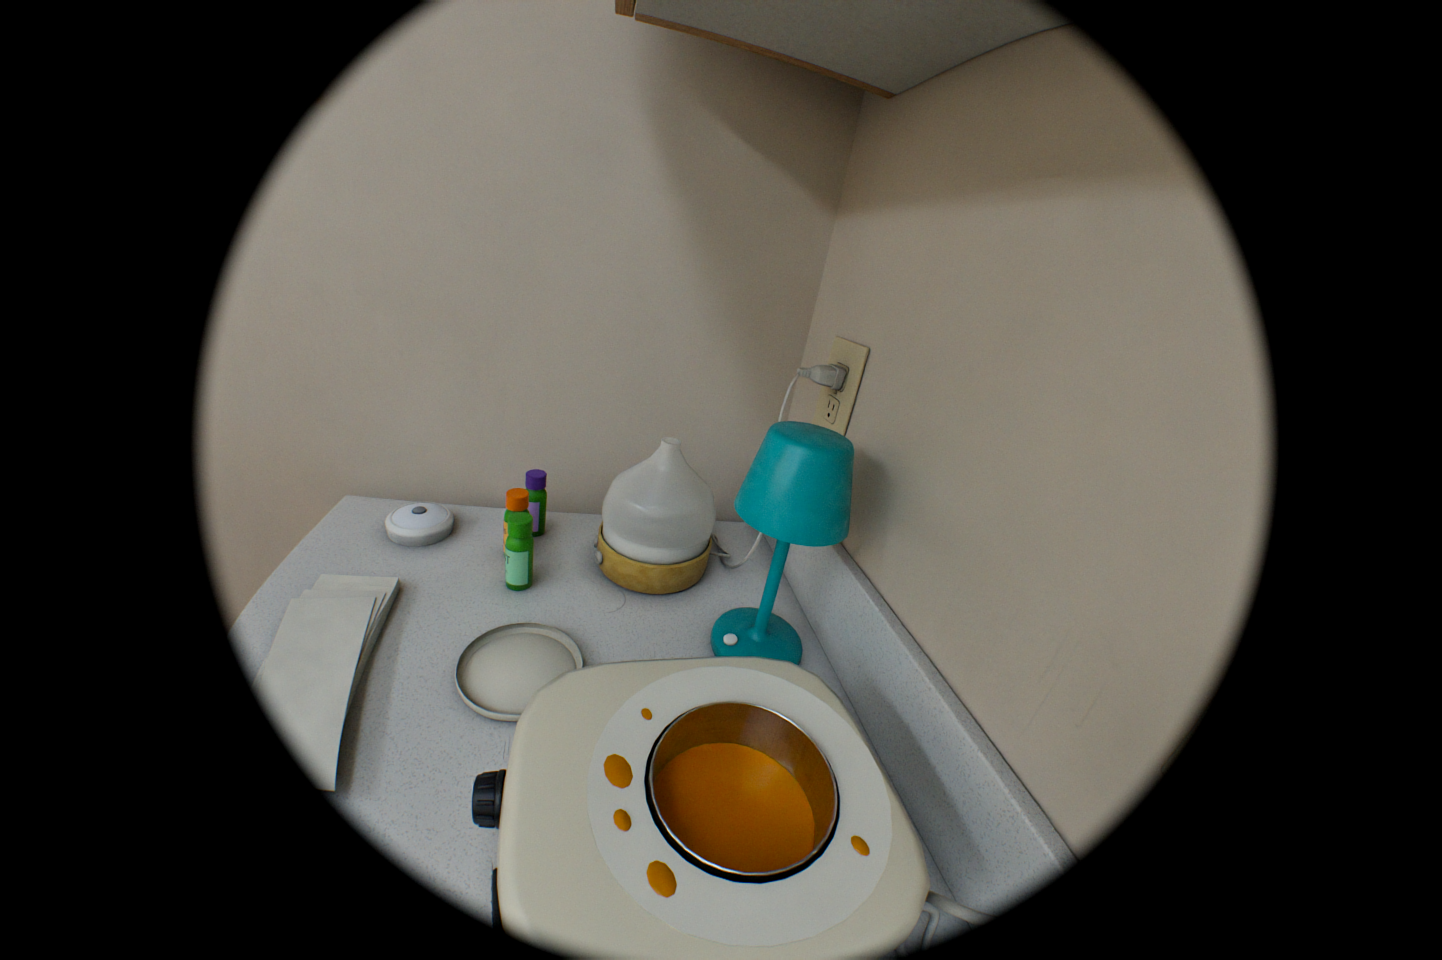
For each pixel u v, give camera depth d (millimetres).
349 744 281
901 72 414
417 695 336
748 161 546
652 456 518
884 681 378
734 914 171
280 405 519
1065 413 267
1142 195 221
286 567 416
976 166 352
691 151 528
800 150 553
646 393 624
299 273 473
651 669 295
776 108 529
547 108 478
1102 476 240
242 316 469
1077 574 248
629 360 603
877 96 510
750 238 580
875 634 399
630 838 195
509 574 467
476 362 561
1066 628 249
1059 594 257
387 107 436
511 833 187
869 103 528
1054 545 265
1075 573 249
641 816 206
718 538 651
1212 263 185
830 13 339
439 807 263
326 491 571
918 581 380
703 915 169
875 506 451
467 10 416
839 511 379
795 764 273
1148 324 220
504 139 479
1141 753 191
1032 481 286
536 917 153
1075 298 264
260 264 455
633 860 186
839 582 466
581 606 475
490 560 511
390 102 435
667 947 154
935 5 291
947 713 305
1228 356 179
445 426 580
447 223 497
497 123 472
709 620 494
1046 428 279
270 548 577
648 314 587
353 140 439
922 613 371
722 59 496
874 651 397
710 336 615
